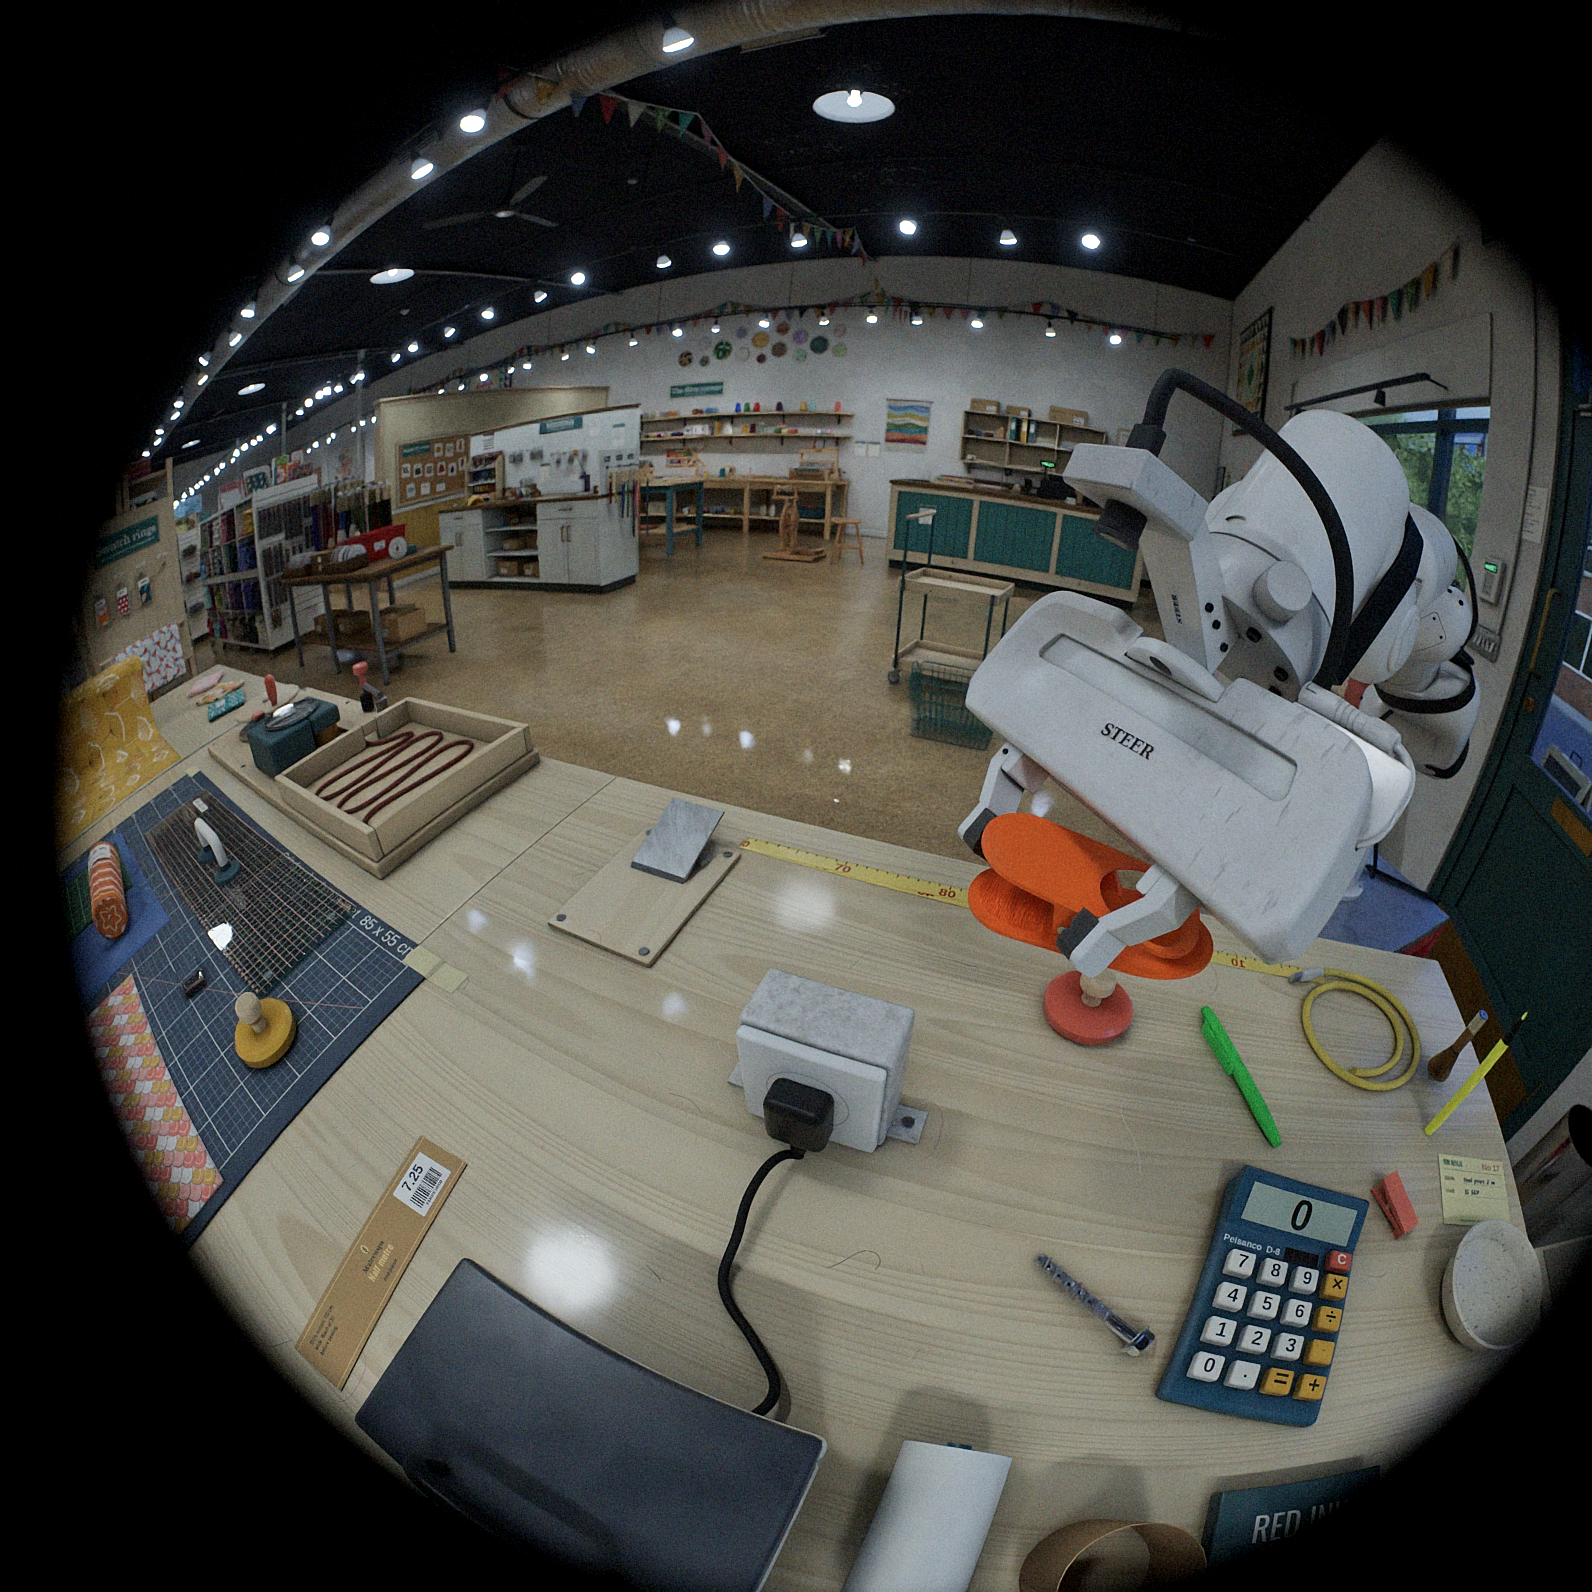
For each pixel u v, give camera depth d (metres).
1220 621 0.215
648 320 7.589
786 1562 0.127
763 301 7.130
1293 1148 0.351
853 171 3.737
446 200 2.695
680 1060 0.408
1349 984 0.486
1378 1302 0.226
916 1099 0.400
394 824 0.525
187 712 0.824
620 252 3.355
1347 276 2.316
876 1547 0.123
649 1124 0.359
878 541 8.198
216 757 0.651
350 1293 0.187
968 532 6.158
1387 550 0.205
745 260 6.561
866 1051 0.325
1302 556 0.198
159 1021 0.265
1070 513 5.753
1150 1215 0.320
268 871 0.476
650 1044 0.415
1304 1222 0.280
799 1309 0.266
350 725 0.759
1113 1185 0.342
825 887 0.587
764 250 6.155
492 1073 0.365
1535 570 1.222
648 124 2.473
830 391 7.637
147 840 0.451
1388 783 0.164
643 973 0.473
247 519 3.183
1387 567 0.213
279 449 10.872
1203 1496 0.146
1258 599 0.200
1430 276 1.378
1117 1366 0.232
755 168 3.585
